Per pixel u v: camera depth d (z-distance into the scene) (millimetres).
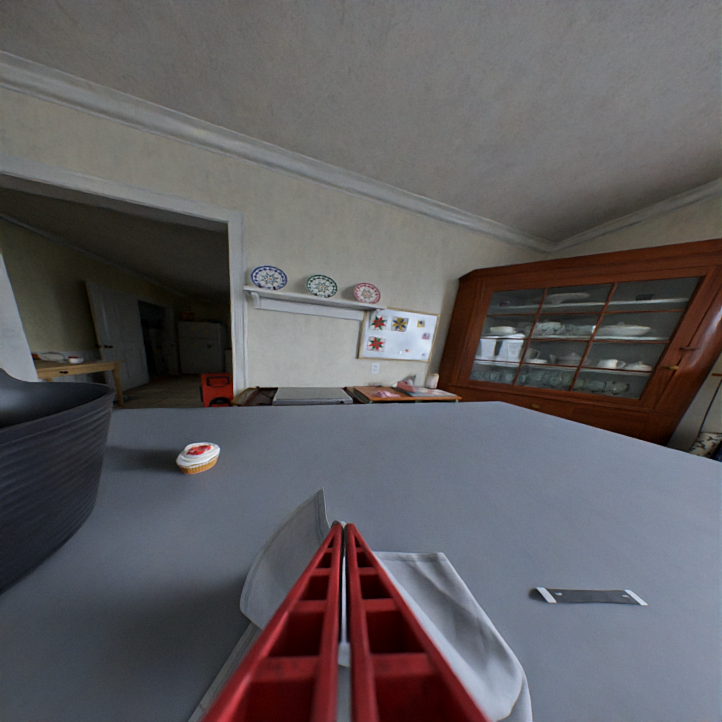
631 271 1030
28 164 823
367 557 67
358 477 358
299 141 949
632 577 219
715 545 267
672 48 601
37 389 279
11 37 671
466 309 1436
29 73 748
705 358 957
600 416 1168
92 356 2556
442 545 241
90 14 611
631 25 566
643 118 774
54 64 732
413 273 1426
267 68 704
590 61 638
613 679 147
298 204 1126
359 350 1448
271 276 1141
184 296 4471
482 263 1560
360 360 1496
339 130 890
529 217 1350
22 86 765
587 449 542
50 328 2112
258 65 698
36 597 170
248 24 610
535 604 189
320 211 1164
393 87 733
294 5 570
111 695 127
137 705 124
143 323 4435
